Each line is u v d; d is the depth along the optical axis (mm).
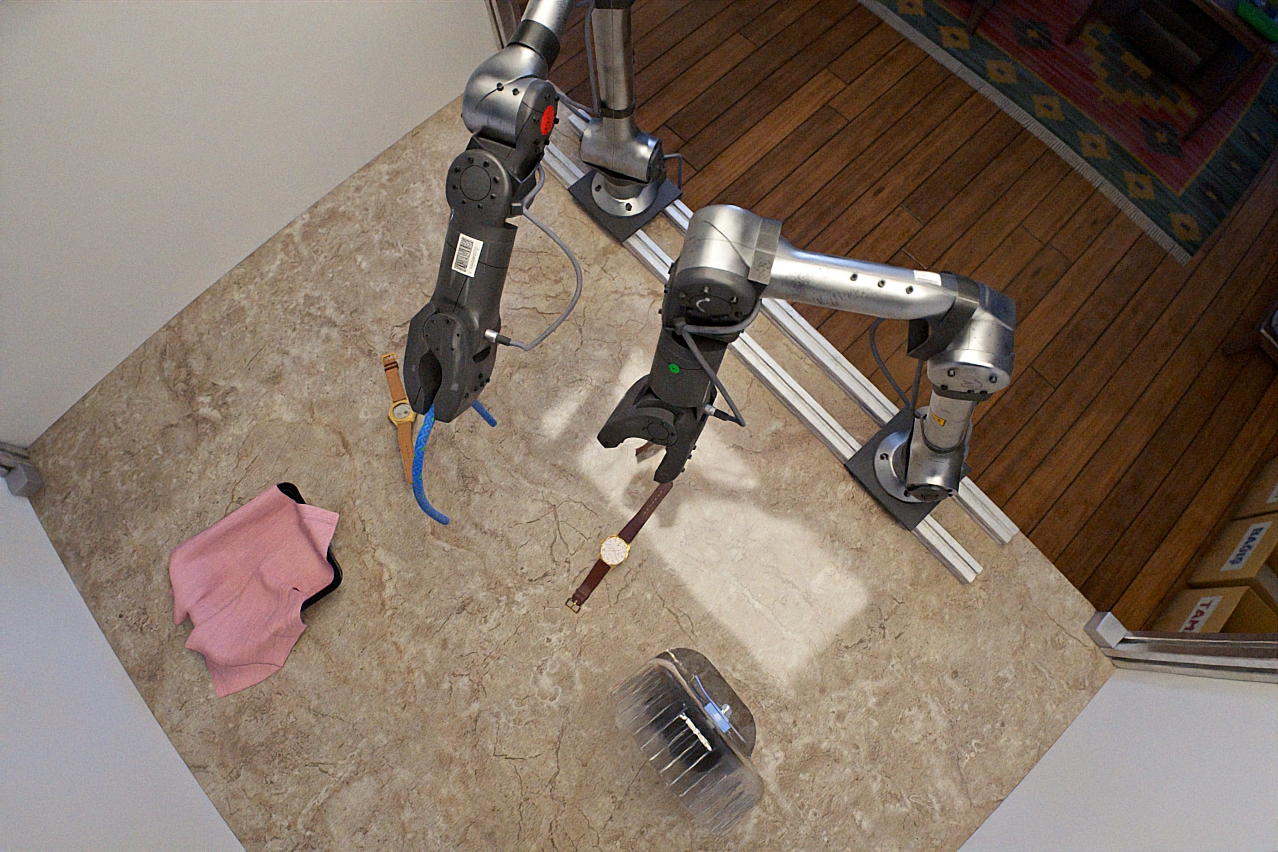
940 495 866
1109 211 1997
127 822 747
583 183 1108
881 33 2162
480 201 620
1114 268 1950
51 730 744
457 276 655
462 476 1027
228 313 1096
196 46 790
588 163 1037
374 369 1070
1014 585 981
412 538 1004
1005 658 956
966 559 962
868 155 2043
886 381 1865
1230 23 1694
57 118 720
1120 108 2091
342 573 946
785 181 2021
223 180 975
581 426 1045
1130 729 811
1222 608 1497
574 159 1161
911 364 1876
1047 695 942
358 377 1067
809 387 1058
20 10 589
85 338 986
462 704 946
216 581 966
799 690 949
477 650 964
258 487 1024
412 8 984
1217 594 1554
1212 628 1475
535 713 943
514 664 959
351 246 1124
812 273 513
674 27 2168
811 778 919
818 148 2049
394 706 945
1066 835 745
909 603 977
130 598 981
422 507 769
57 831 641
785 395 1023
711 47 2146
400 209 1140
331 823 905
